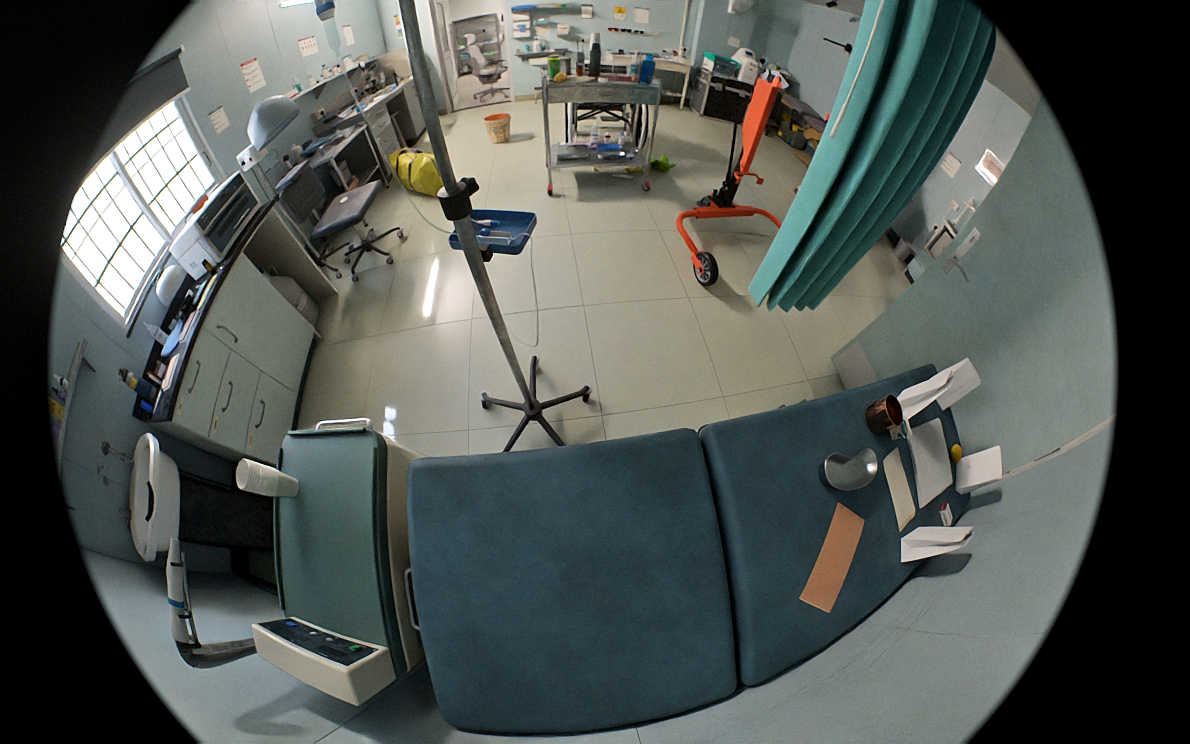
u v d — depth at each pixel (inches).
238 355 30.60
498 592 16.89
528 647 15.03
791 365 56.78
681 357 57.03
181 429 17.35
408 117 94.86
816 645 13.24
